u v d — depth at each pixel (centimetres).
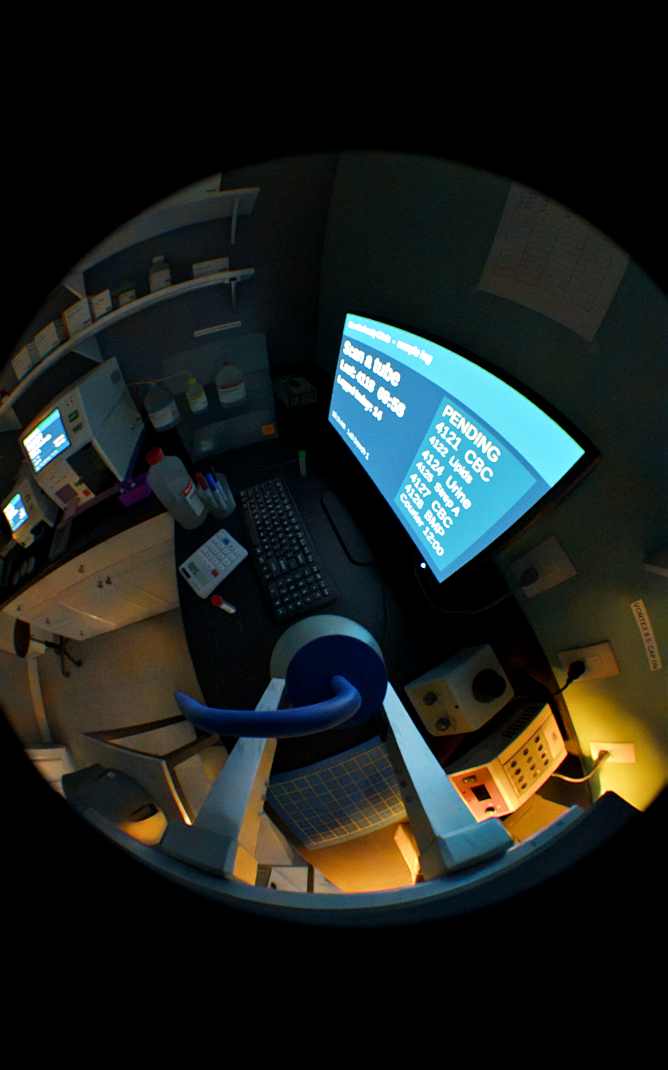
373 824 20.1
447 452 25.0
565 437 12.5
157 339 43.5
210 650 35.5
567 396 18.6
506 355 23.5
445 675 30.4
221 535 46.6
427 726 31.3
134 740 59.0
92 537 40.3
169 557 71.3
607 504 18.8
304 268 46.1
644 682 11.6
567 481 13.7
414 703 33.6
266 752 5.2
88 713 51.6
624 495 16.0
